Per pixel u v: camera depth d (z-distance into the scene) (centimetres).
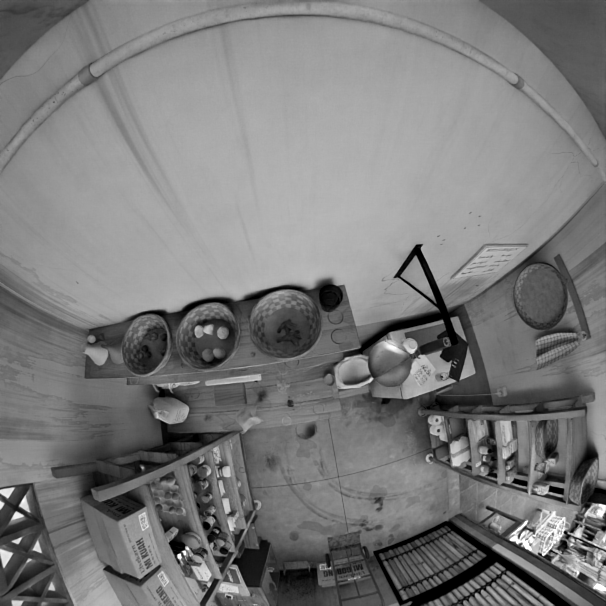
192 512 73.6
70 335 66.5
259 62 16.3
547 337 71.9
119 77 10.7
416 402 206.5
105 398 81.2
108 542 24.8
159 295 66.5
